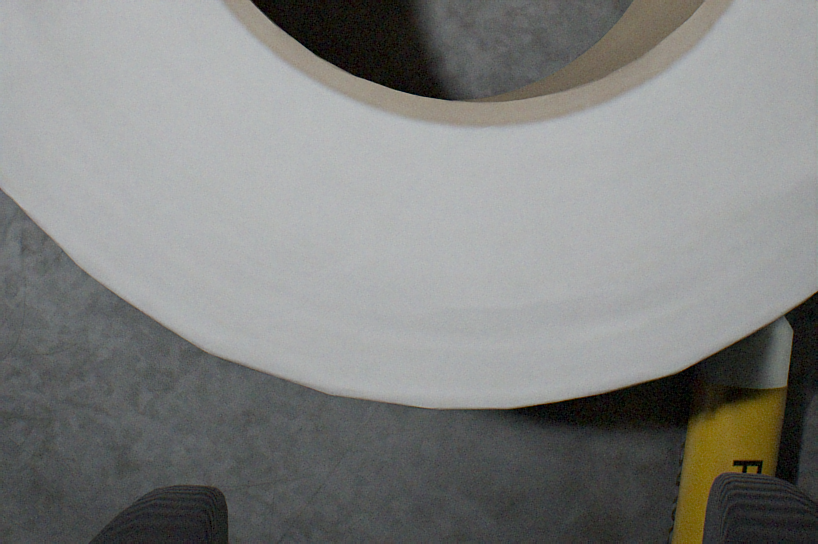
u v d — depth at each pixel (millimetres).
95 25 164
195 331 162
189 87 164
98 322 213
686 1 181
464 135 166
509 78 220
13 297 213
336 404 215
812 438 219
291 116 165
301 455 214
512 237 166
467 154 166
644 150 167
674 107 168
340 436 215
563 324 165
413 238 165
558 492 216
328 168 164
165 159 163
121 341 213
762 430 203
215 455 213
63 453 211
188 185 163
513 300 164
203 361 214
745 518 75
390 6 220
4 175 161
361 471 214
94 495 211
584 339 165
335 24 219
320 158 164
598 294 165
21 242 213
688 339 166
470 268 165
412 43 220
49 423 212
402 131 166
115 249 162
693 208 167
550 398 164
